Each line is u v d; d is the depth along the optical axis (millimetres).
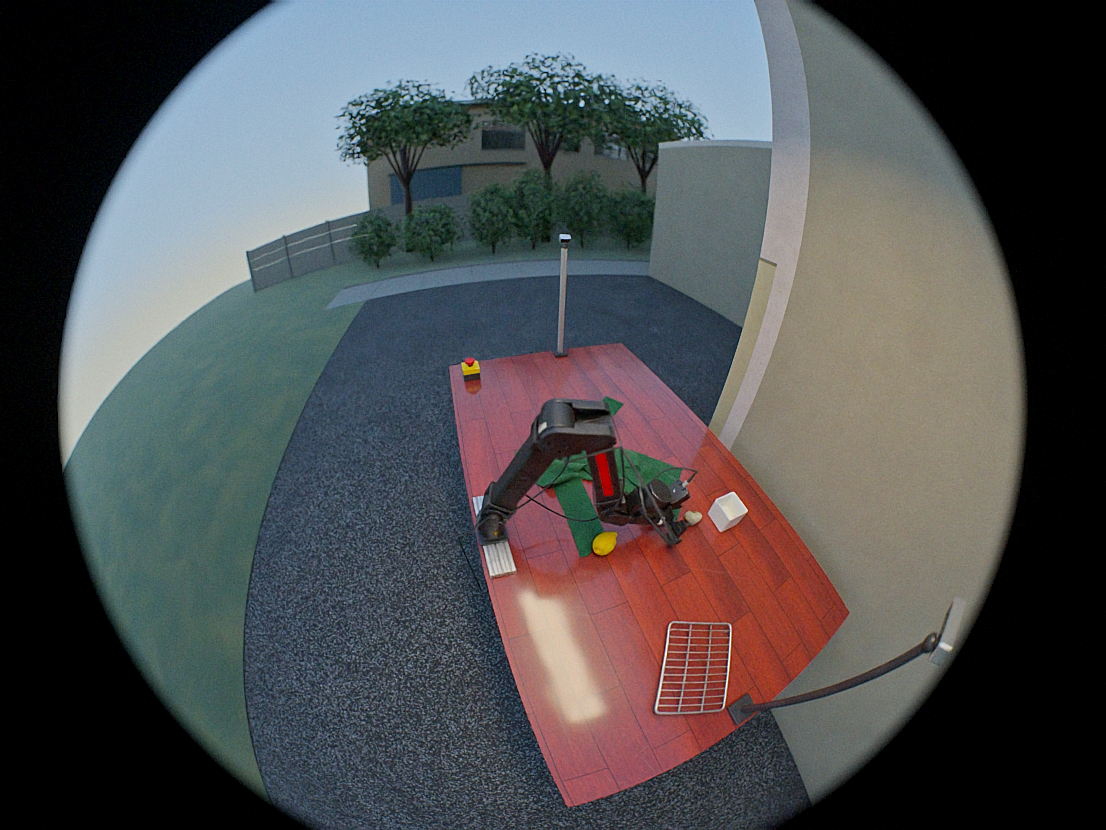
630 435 1034
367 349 3277
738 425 1025
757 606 521
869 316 443
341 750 463
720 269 4196
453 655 1017
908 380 351
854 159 287
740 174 3067
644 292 5095
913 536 296
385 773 436
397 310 4303
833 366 595
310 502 1589
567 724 362
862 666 290
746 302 3862
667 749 283
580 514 786
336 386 2661
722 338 3701
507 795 453
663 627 527
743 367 961
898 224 257
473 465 919
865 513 484
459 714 783
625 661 472
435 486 1803
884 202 269
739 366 980
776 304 759
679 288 5328
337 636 968
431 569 1366
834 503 604
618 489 571
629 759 279
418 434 2167
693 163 3845
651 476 868
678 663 451
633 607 575
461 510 1676
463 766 564
